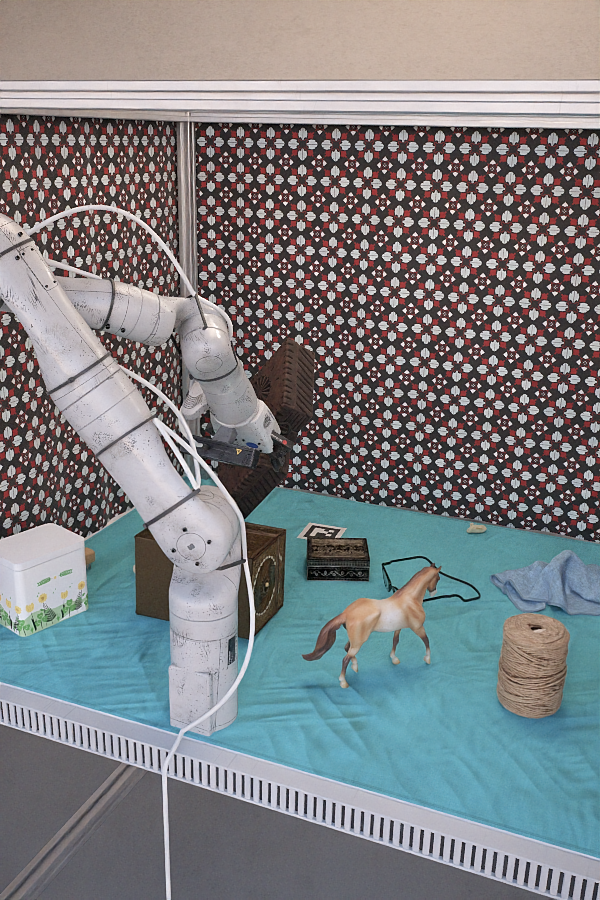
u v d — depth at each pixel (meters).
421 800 1.103
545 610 1.557
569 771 1.160
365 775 1.144
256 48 1.929
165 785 1.166
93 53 2.083
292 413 1.540
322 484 2.042
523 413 1.806
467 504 1.920
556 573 1.575
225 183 1.908
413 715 1.265
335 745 1.199
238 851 2.094
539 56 1.718
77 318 1.081
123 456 1.087
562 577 1.594
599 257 1.669
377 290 1.844
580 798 1.113
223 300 1.994
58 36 2.105
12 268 1.036
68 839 1.808
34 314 1.045
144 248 1.845
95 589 1.594
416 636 1.467
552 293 1.715
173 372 2.018
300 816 1.133
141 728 1.230
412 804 1.099
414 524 1.893
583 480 1.805
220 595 1.167
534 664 1.229
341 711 1.271
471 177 1.709
